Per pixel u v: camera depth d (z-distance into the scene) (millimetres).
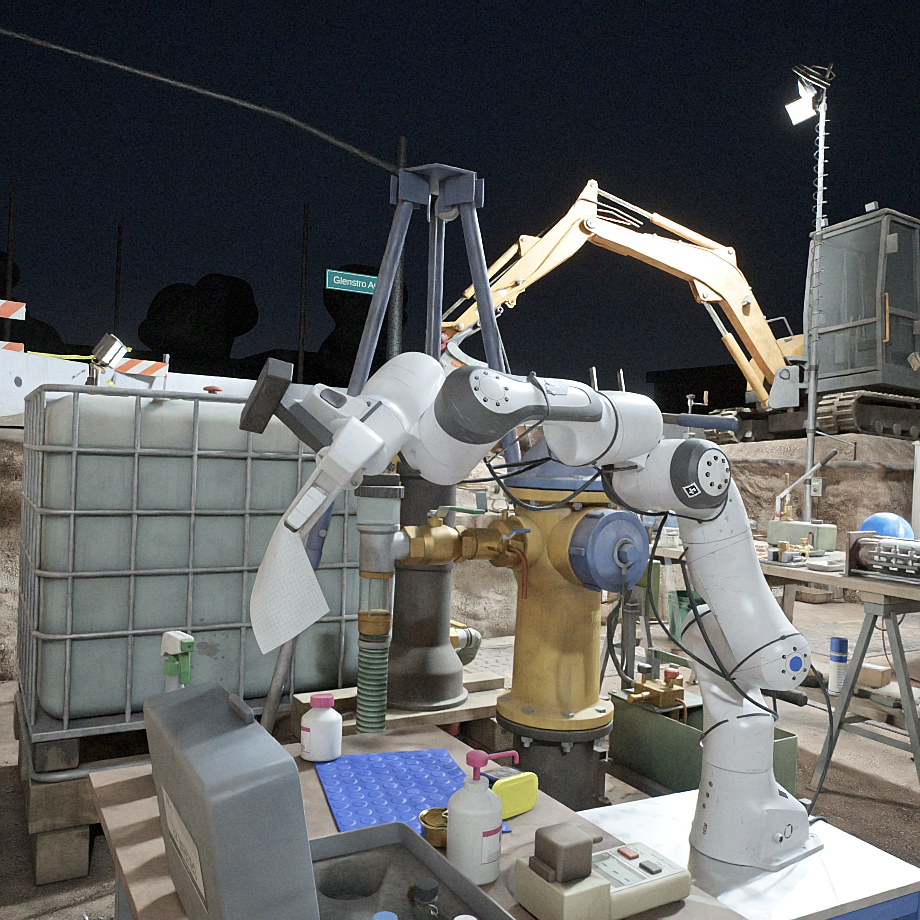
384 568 1704
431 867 940
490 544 1819
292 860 658
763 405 9546
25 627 2844
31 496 2698
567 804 1886
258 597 928
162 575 2538
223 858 631
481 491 6371
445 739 1482
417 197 2487
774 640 1255
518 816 1175
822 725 4093
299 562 929
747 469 9164
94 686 2448
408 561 1755
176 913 897
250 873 642
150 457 2512
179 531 2560
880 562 3012
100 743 2839
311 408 1017
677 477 1204
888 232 8964
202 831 650
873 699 3316
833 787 3298
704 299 9472
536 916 908
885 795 3233
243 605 2643
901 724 3090
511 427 1007
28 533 2842
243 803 637
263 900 647
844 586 3106
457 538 1795
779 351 9513
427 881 848
